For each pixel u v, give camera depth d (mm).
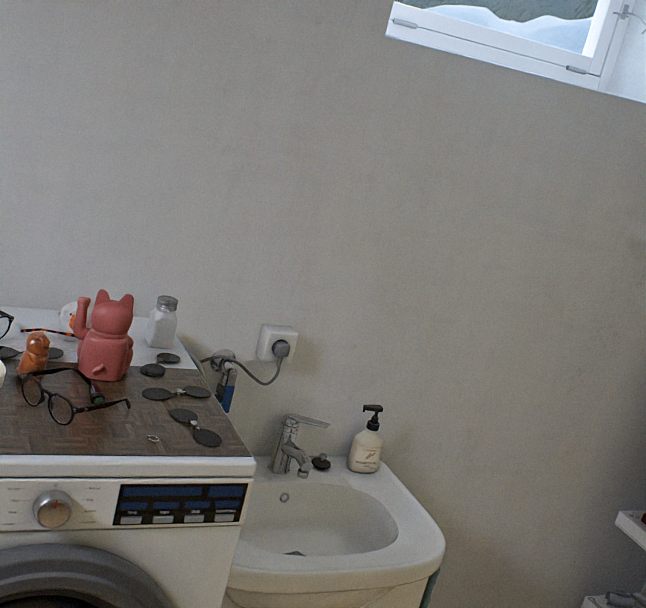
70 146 1746
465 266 2241
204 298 1973
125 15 1709
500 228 2248
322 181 1999
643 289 2529
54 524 1263
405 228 2131
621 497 2790
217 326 2009
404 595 2049
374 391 2251
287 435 2084
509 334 2376
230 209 1930
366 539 2101
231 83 1839
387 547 1919
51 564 1270
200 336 1999
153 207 1857
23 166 1721
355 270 2111
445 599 2609
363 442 2186
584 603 2793
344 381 2203
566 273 2389
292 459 2189
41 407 1391
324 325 2125
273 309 2054
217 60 1811
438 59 2020
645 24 2324
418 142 2069
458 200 2168
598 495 2741
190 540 1399
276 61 1864
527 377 2454
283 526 2095
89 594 1306
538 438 2550
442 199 2148
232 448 1420
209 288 1970
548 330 2429
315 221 2025
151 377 1596
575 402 2564
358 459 2195
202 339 2004
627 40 2413
